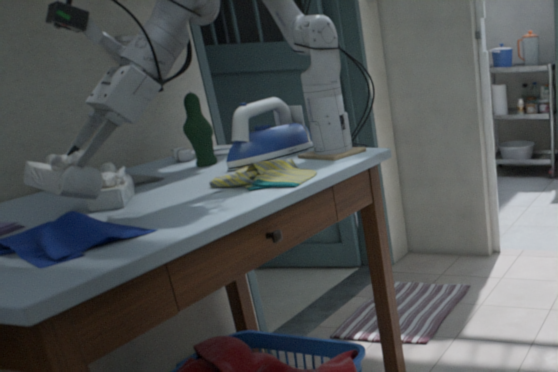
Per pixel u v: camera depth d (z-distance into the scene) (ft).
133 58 3.634
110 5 5.253
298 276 10.126
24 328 2.816
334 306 8.915
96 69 5.161
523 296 8.946
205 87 6.282
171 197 4.305
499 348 7.561
